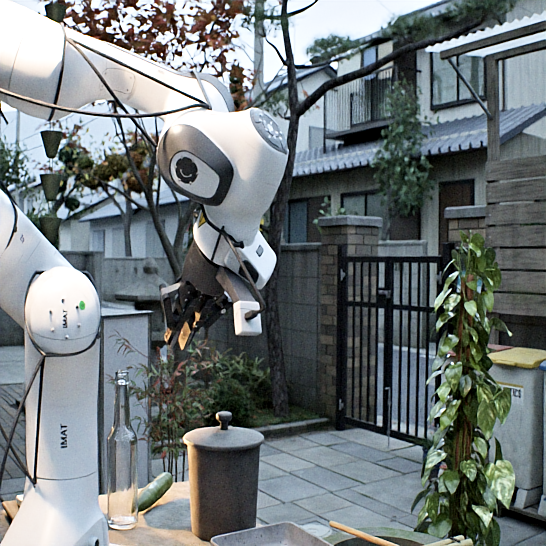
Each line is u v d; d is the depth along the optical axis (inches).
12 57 34.04
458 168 535.93
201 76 40.09
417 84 652.19
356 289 224.32
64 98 35.76
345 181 652.21
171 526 51.08
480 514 89.92
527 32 139.63
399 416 198.73
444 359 98.88
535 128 587.40
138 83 39.38
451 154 510.12
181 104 37.86
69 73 35.31
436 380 186.36
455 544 59.75
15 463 176.52
